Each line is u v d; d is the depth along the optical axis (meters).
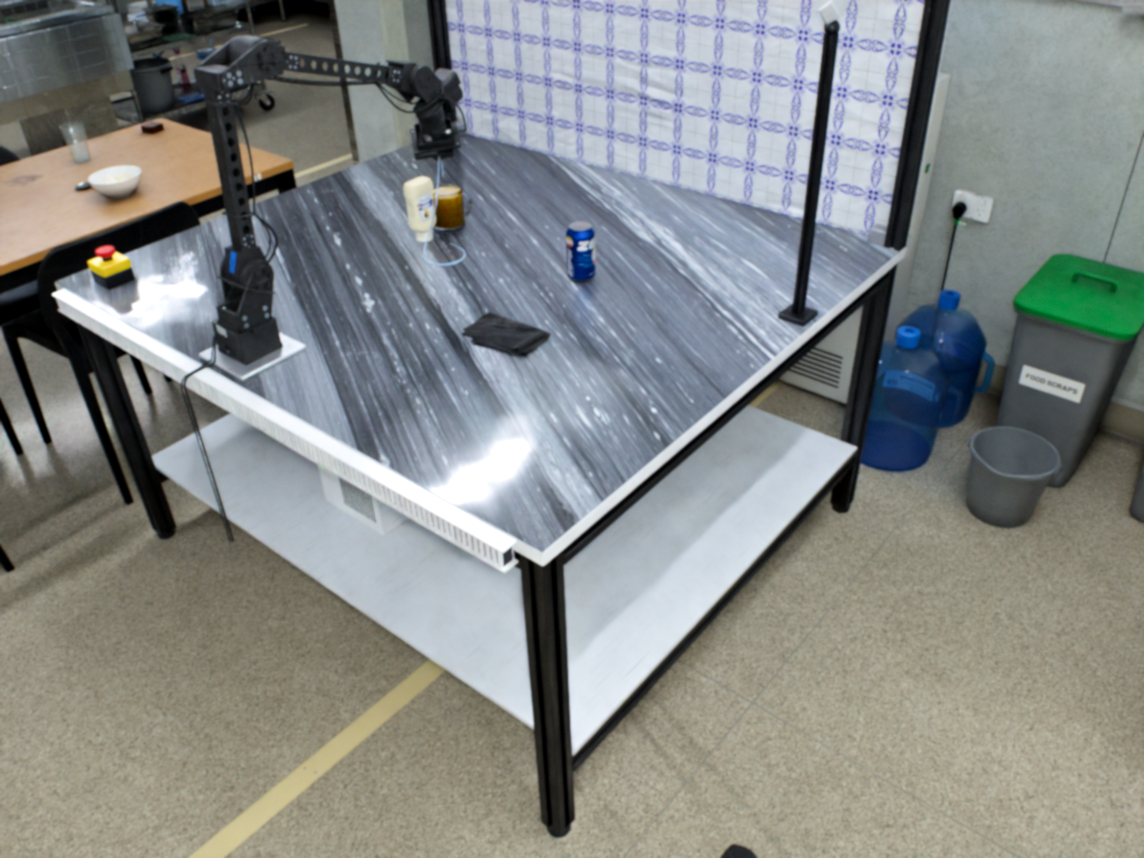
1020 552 2.450
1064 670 2.130
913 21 1.924
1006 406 2.618
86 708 2.132
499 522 1.424
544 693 1.585
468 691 2.144
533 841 1.837
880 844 1.805
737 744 2.004
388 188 2.568
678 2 2.248
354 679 2.182
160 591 2.437
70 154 3.078
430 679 2.173
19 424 3.096
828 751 1.981
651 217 2.345
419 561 2.157
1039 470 2.540
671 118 2.418
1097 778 1.900
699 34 2.253
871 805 1.874
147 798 1.937
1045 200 2.685
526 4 2.541
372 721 2.081
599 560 2.141
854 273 2.061
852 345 2.874
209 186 2.777
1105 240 2.628
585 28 2.456
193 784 1.963
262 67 1.615
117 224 2.576
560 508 1.446
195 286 2.117
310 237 2.316
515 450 1.571
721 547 2.163
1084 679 2.106
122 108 5.534
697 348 1.821
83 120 4.690
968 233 2.881
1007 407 2.617
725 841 1.823
